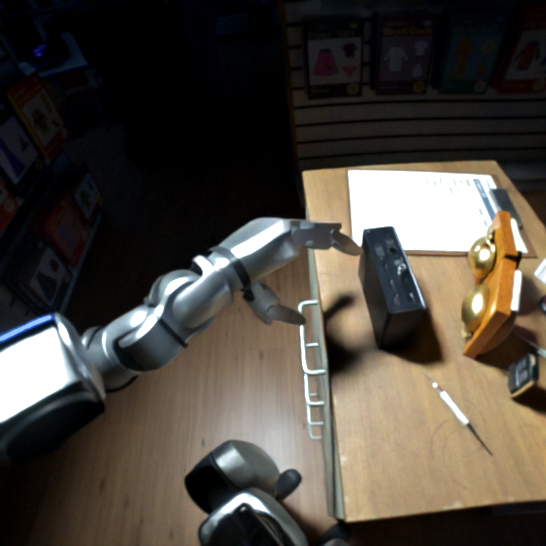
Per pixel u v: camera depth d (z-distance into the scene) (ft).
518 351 1.319
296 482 3.386
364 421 1.241
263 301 1.180
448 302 1.522
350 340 1.467
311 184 2.167
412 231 1.803
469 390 1.252
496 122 5.289
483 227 1.768
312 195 2.097
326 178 2.192
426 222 1.835
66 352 0.584
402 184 2.059
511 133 5.486
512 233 1.269
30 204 4.636
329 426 1.835
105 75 6.036
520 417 1.151
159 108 6.825
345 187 2.116
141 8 4.683
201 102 6.639
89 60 5.768
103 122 9.417
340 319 1.538
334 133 5.566
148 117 7.038
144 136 7.196
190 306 0.998
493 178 2.035
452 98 4.996
